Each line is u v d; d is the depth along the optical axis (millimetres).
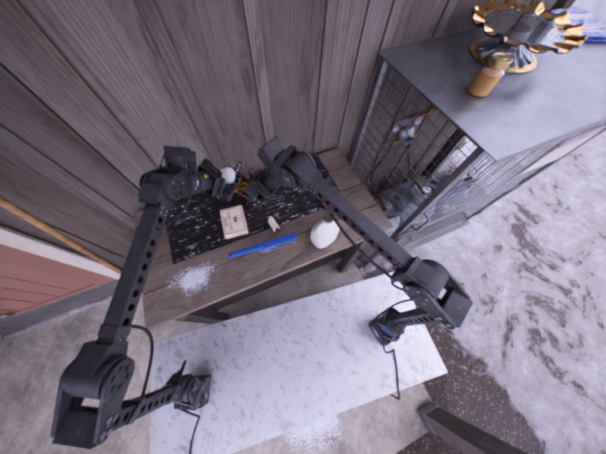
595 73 766
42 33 472
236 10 571
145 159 809
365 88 948
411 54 804
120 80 595
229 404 795
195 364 849
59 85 556
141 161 809
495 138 613
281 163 507
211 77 677
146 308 796
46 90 554
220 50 629
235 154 966
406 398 1337
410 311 640
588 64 792
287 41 678
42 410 1285
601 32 864
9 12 434
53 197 797
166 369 840
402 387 826
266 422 774
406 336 904
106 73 572
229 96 747
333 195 492
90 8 474
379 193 2020
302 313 937
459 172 712
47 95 562
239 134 888
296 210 990
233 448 742
